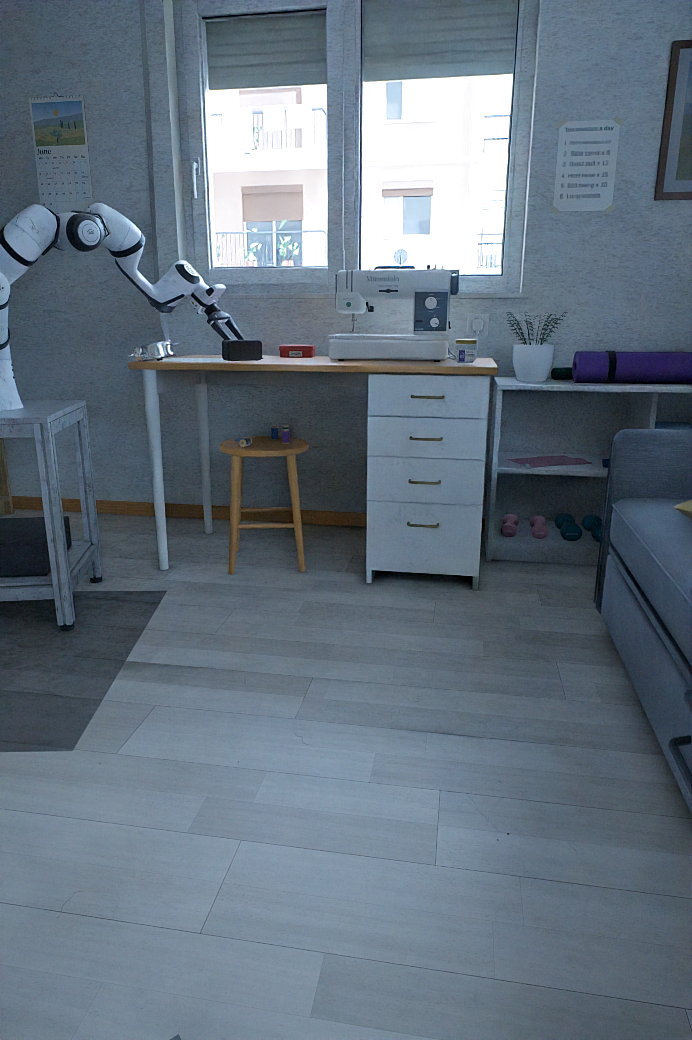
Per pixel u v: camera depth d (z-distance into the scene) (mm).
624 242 2562
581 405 2715
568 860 1150
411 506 2252
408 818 1246
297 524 2435
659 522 1555
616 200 2529
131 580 2393
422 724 1539
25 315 3041
